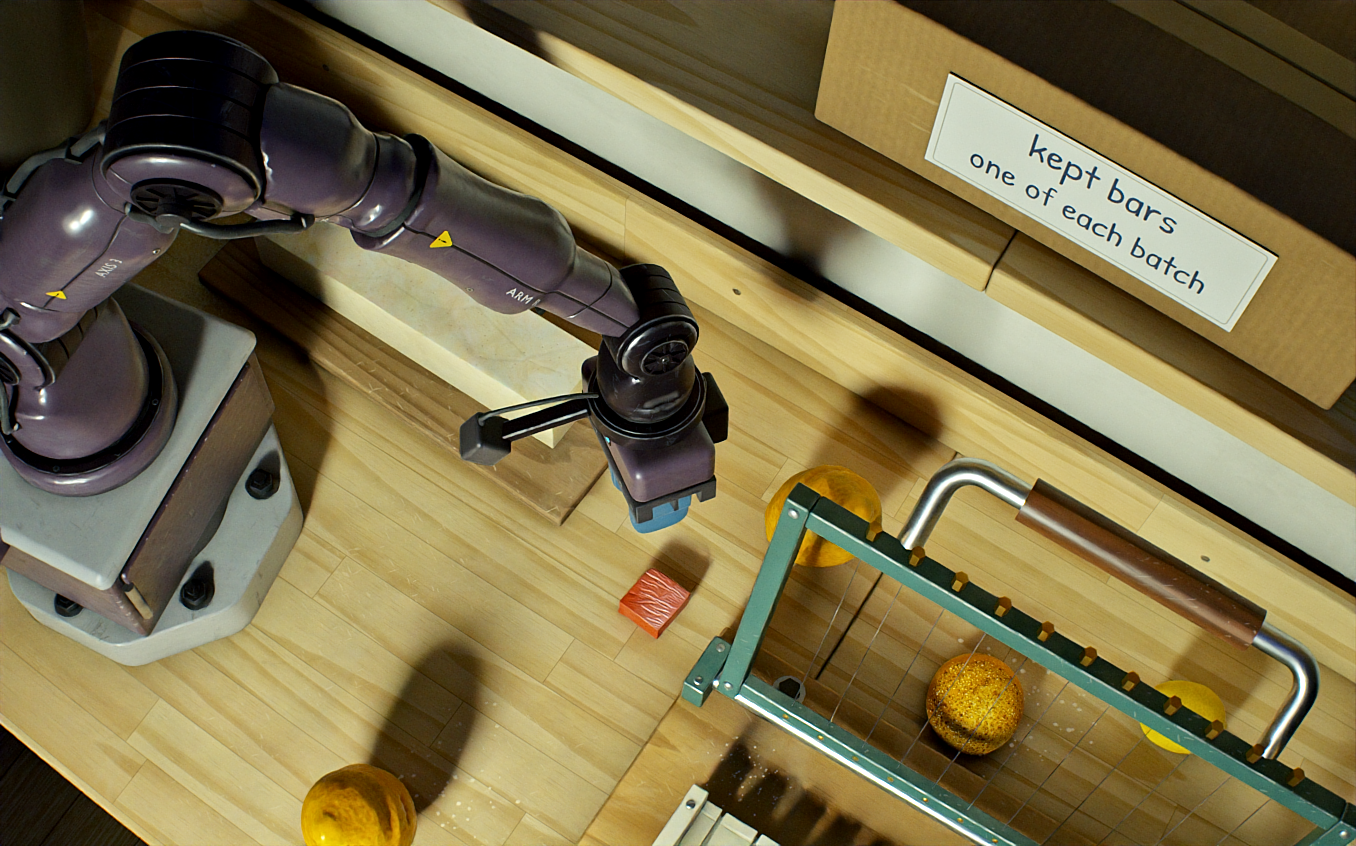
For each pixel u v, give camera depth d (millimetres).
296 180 638
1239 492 1073
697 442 900
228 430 1044
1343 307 600
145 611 1004
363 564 1139
